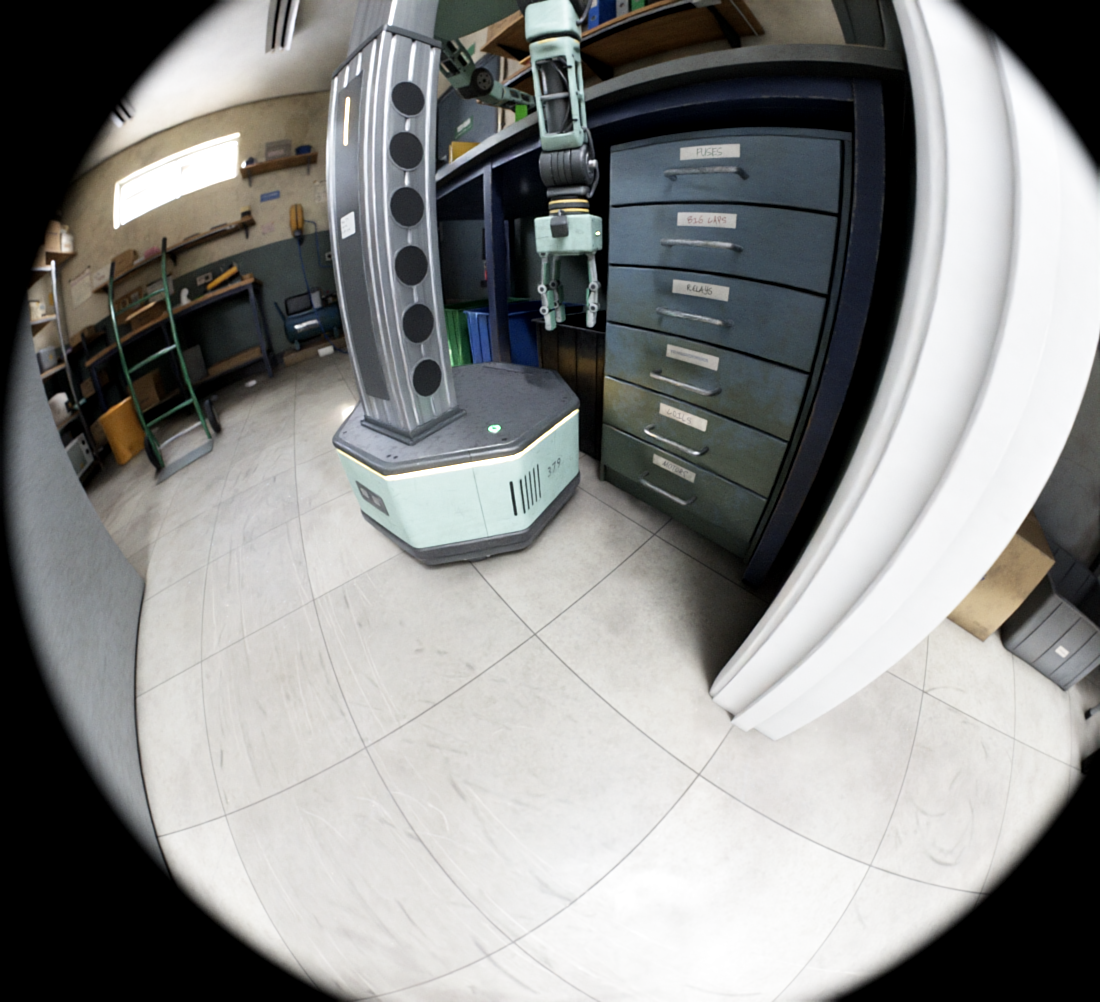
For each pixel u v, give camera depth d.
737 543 0.623
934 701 0.281
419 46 0.190
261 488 0.760
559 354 0.860
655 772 0.310
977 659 0.301
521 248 1.554
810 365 0.387
